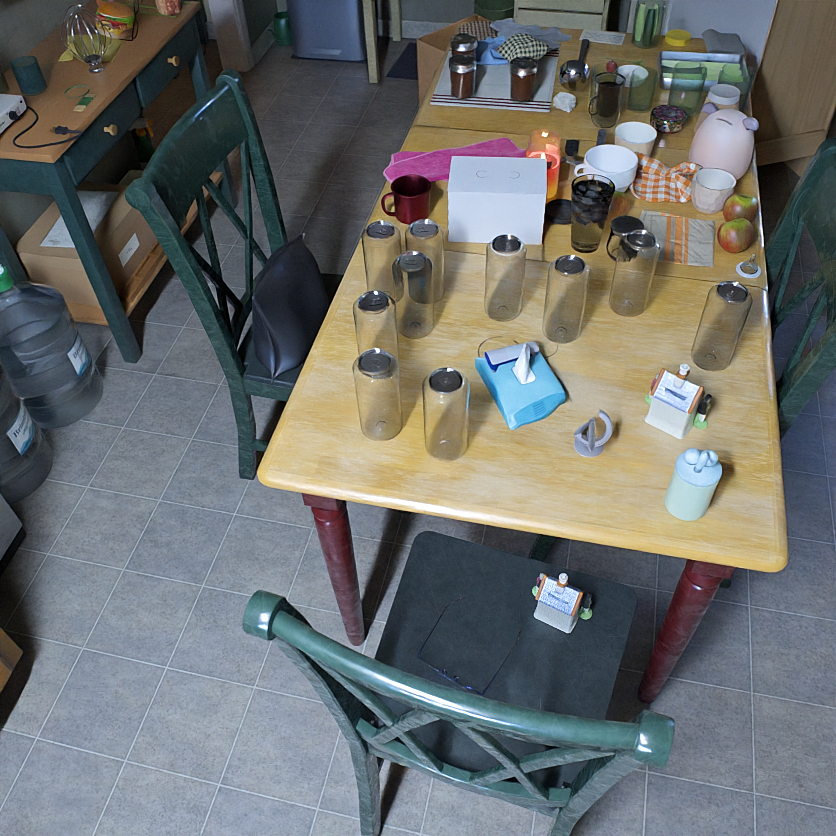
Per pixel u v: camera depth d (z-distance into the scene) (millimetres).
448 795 1728
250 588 2076
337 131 3541
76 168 2154
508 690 1404
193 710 1870
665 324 1565
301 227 3085
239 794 1743
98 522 2226
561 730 841
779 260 1724
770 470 1328
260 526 2200
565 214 1808
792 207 1635
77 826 1709
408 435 1405
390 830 1686
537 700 1390
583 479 1330
